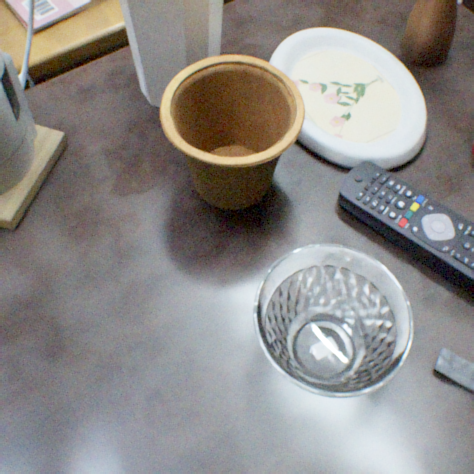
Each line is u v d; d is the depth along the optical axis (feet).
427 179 2.048
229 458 1.560
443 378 1.674
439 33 2.234
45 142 2.065
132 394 1.650
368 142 2.092
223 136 2.082
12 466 1.549
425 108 2.142
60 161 2.090
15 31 2.403
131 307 1.791
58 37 2.384
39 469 1.545
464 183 2.039
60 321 1.766
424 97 2.255
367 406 1.632
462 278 1.786
